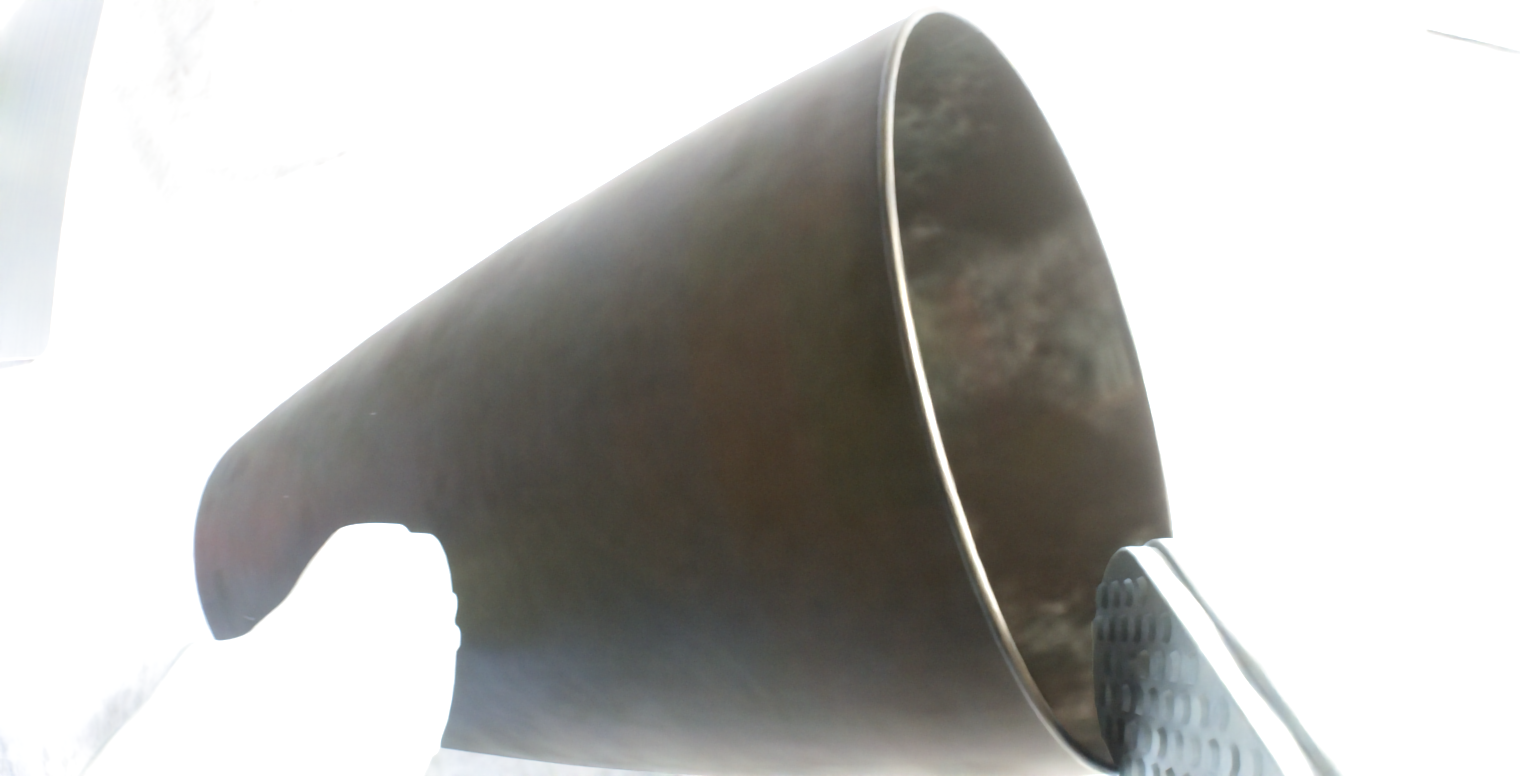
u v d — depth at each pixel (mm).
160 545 253
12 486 287
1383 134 201
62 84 323
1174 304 184
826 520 103
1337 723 87
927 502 98
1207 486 175
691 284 113
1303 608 165
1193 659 102
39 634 267
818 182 107
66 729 255
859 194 104
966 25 141
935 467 97
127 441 266
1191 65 192
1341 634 162
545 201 233
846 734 117
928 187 173
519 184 237
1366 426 190
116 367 275
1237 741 91
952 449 187
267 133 273
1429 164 196
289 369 248
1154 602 115
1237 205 184
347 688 94
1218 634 104
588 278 123
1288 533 169
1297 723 87
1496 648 172
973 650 102
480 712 141
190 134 287
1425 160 197
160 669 244
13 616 275
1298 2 188
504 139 241
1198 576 116
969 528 183
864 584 103
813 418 103
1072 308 179
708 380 109
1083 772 118
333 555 113
